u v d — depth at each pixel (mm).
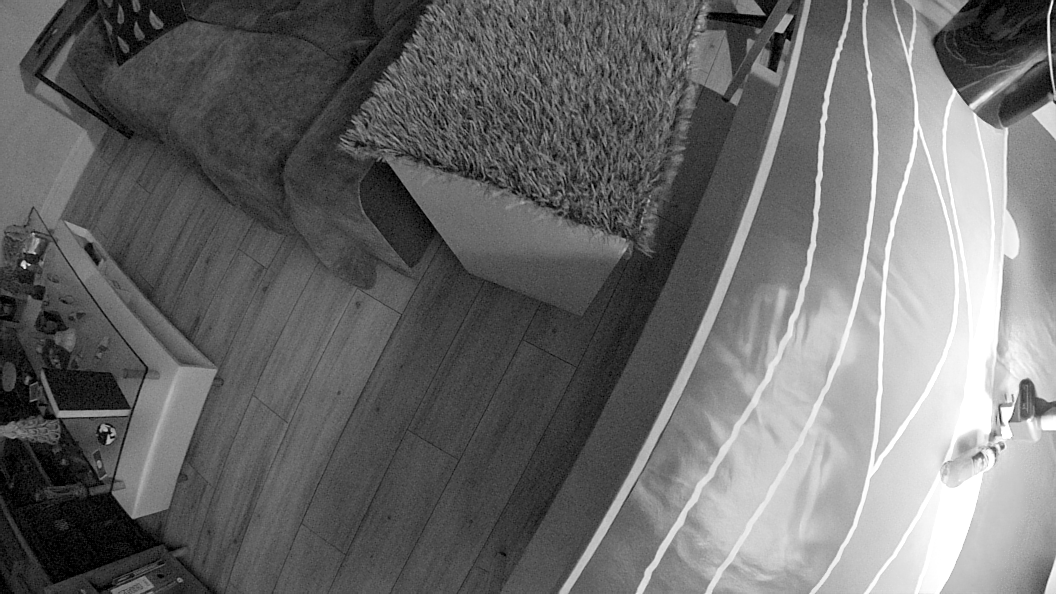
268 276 1282
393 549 1092
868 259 444
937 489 373
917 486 378
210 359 1220
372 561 1081
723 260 456
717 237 1048
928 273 439
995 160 483
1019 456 370
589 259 667
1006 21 347
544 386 1198
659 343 992
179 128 924
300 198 698
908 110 499
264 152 879
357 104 703
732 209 1065
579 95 488
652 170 479
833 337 424
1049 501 345
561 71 516
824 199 462
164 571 887
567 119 493
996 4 353
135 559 808
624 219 464
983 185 471
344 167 679
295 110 899
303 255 1295
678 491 394
